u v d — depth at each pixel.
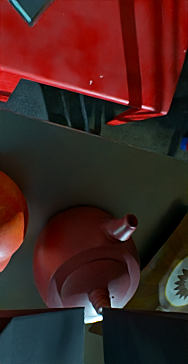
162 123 0.984
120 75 0.453
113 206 0.217
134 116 0.619
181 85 0.946
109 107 0.895
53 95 0.823
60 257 0.153
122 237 0.155
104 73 0.444
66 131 0.180
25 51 0.395
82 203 0.207
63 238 0.161
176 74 0.486
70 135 0.182
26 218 0.146
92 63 0.431
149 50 0.454
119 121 0.767
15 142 0.172
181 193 0.235
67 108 0.853
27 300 0.229
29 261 0.213
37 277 0.165
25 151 0.176
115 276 0.159
